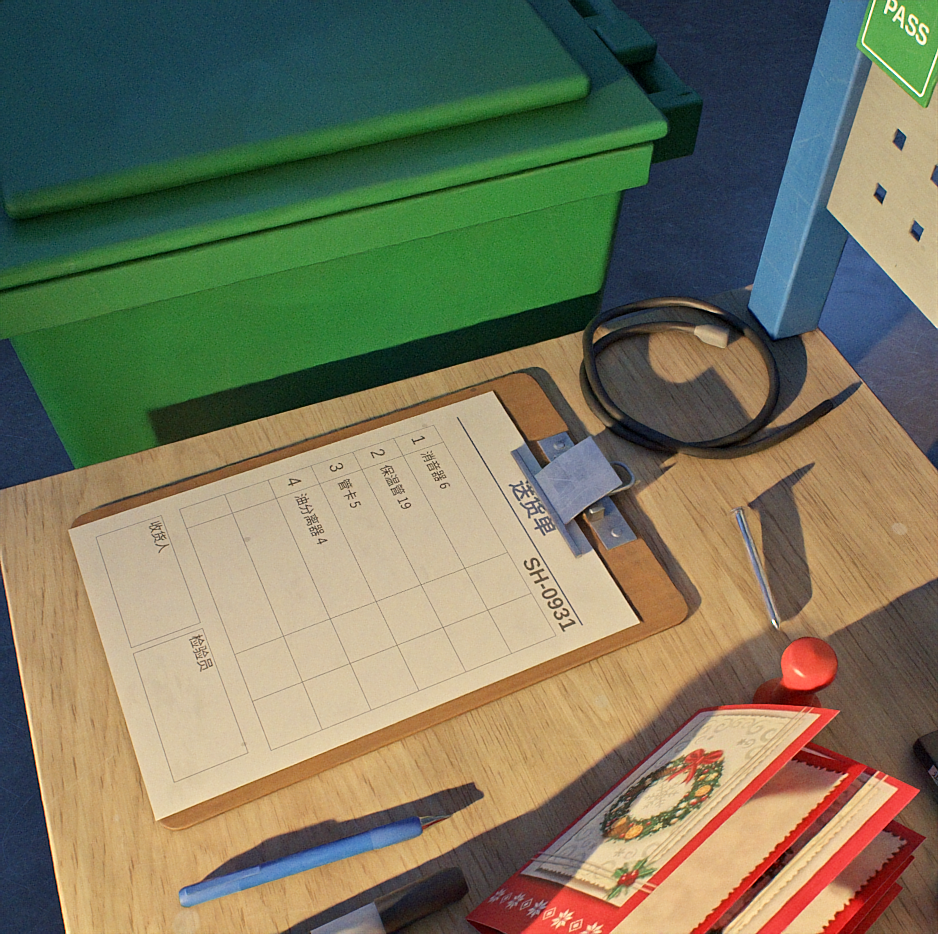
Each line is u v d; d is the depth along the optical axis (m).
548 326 0.924
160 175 0.708
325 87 0.762
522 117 0.782
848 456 0.767
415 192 0.744
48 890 1.365
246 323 0.792
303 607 0.676
